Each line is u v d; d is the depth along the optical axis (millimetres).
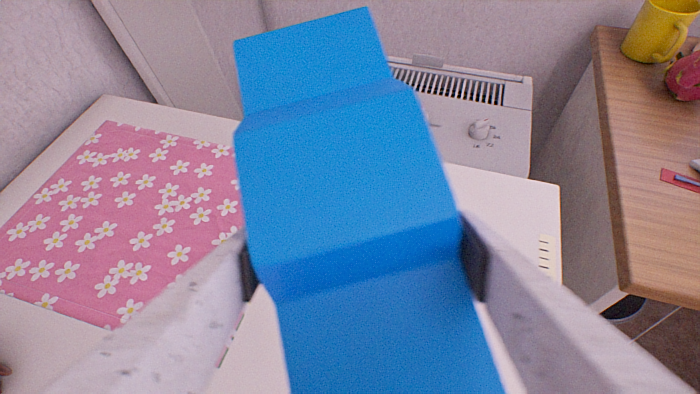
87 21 521
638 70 650
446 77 726
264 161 105
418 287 106
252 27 933
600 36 713
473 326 102
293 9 940
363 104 108
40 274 378
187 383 68
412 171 100
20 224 414
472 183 440
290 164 104
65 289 367
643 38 634
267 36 146
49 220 416
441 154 602
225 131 502
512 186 436
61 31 490
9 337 349
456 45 889
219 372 326
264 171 104
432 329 102
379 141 104
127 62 600
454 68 740
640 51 648
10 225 413
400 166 101
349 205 98
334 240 96
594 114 694
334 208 98
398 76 756
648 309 1150
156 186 441
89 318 349
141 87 639
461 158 596
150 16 572
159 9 585
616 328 1120
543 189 432
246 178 104
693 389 1020
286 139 107
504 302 82
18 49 447
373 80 134
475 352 99
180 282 76
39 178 462
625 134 562
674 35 612
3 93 442
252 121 121
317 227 97
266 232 98
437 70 730
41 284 371
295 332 105
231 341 338
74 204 428
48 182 448
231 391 317
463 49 892
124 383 50
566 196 736
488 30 840
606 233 549
